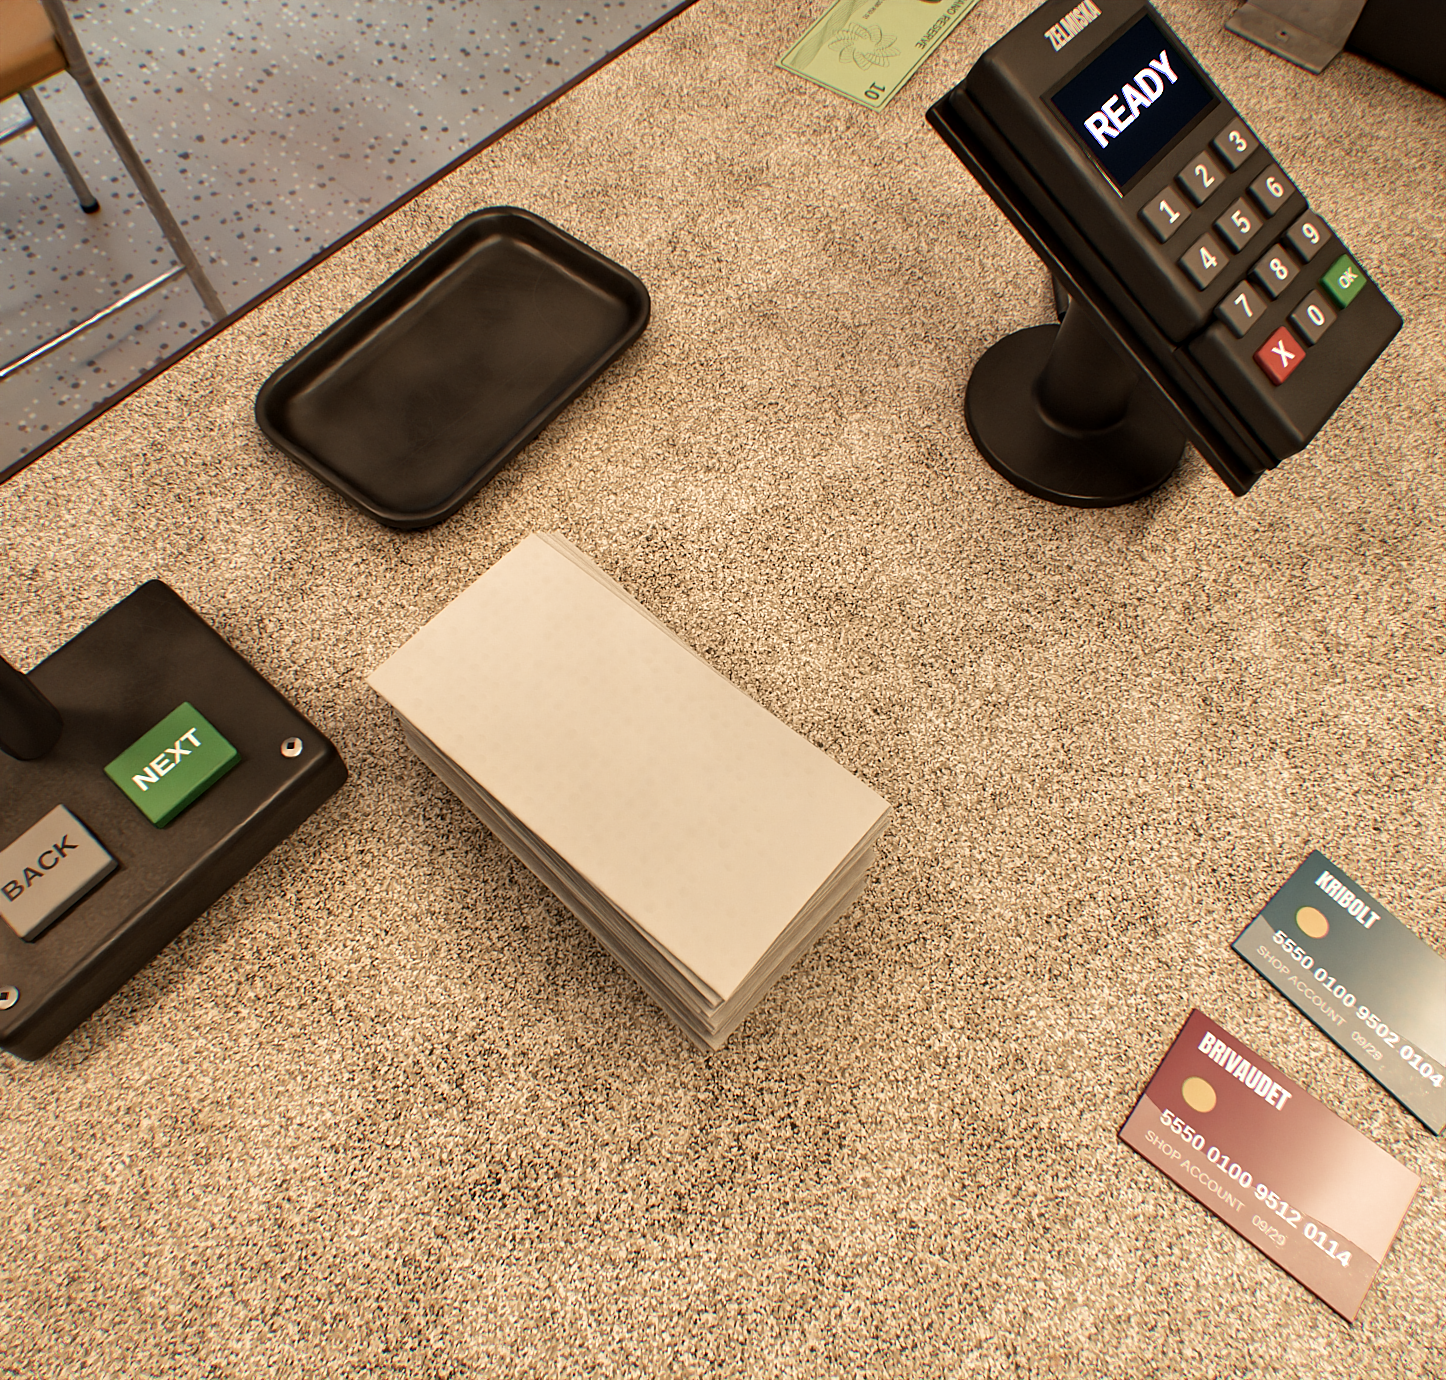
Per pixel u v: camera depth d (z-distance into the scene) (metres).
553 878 0.433
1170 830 0.459
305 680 0.479
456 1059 0.414
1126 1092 0.415
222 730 0.437
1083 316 0.488
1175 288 0.424
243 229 1.925
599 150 0.625
